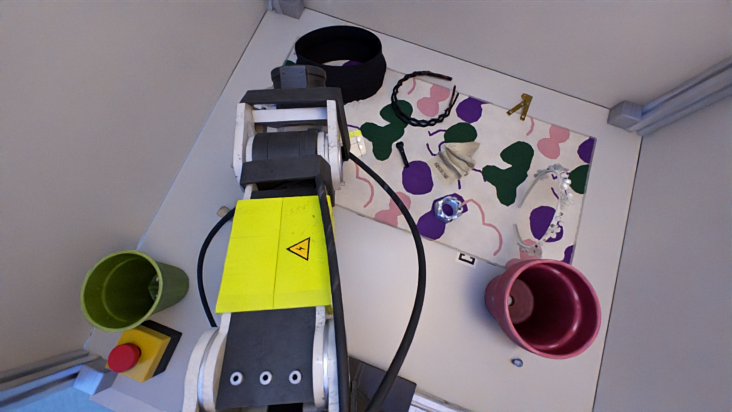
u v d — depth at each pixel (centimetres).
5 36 27.8
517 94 61.6
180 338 50.3
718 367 35.6
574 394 49.6
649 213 52.2
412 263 53.8
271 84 61.0
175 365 49.4
